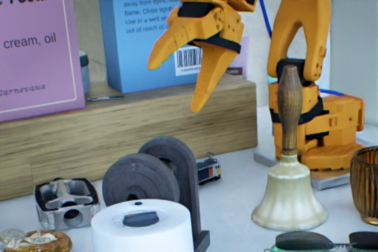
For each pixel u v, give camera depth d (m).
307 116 0.853
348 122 0.913
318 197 0.844
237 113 0.993
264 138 1.065
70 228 0.794
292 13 0.841
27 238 0.737
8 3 0.818
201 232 0.730
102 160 0.922
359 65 1.087
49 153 0.886
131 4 0.928
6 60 0.838
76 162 0.906
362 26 1.061
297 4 0.837
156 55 0.644
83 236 0.773
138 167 0.632
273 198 0.768
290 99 0.731
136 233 0.519
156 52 0.646
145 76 0.970
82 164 0.911
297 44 3.021
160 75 0.978
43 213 0.778
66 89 0.885
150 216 0.546
